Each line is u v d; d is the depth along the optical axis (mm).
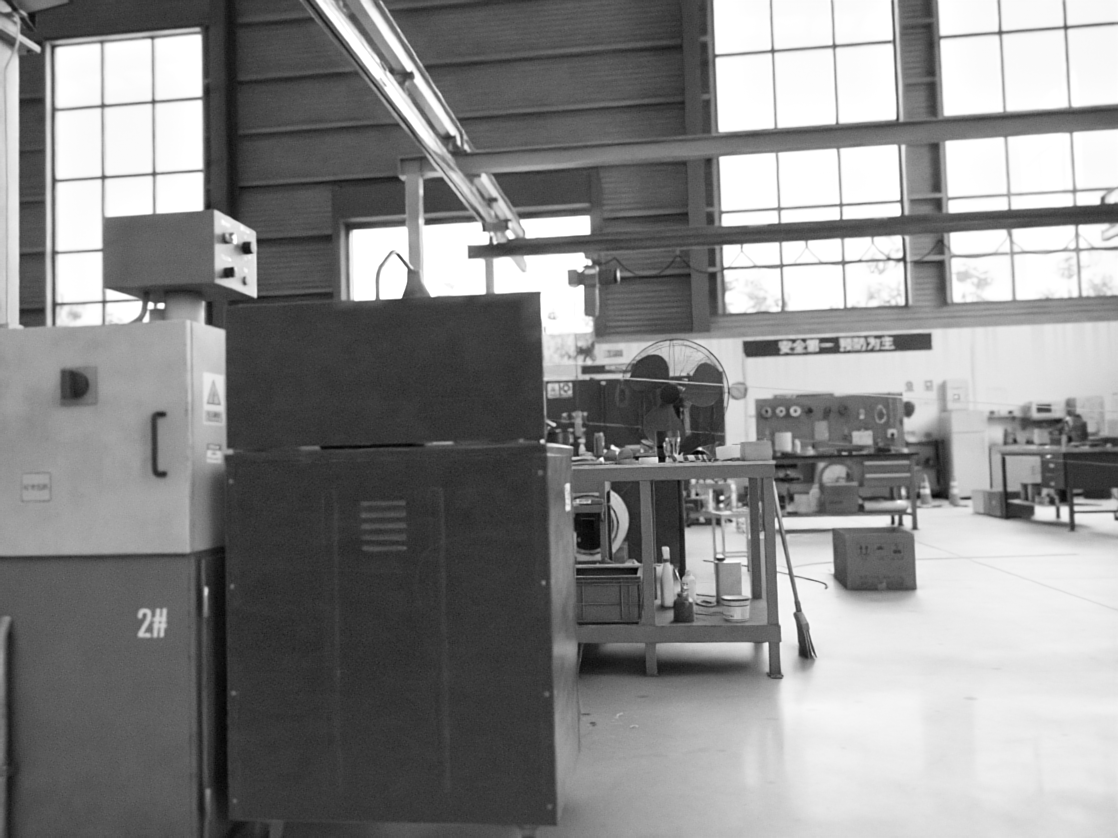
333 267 16932
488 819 1731
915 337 15582
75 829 1833
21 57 18683
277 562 1804
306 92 17882
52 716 1849
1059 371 15274
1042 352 15320
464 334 1779
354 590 1782
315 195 17746
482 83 17445
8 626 1858
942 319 16216
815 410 10198
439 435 1777
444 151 8575
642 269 16905
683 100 16953
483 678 1744
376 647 1772
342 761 1771
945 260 16061
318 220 17726
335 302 1815
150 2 18365
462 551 1759
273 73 17970
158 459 1823
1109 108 8662
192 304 2208
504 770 1731
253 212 17918
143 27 18351
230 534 1818
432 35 17618
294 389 1817
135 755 1824
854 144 8939
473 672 1746
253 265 2313
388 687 1766
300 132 17841
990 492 10882
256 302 17831
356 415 1799
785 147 8990
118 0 18454
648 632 3429
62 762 1842
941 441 15088
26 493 1855
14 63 3548
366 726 1768
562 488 1980
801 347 15811
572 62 17227
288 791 1782
